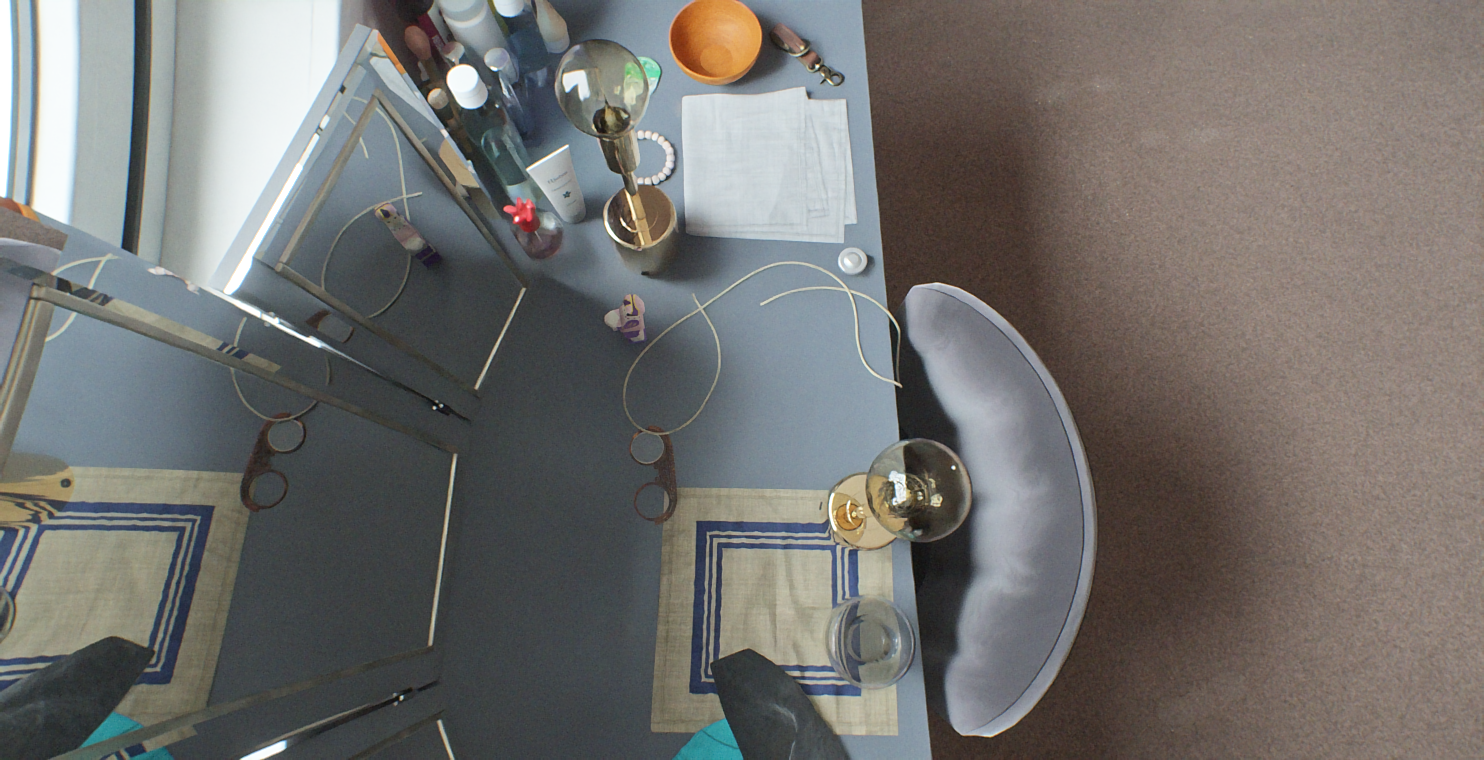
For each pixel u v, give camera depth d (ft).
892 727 2.965
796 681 2.998
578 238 3.390
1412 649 5.354
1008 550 3.242
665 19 3.621
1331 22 6.341
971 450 3.607
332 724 2.567
